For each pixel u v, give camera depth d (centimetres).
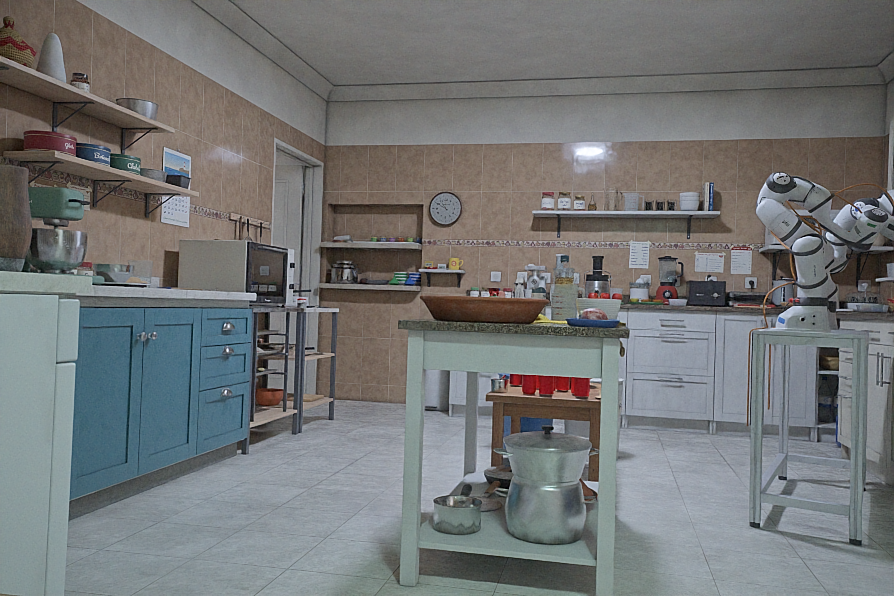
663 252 599.9
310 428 503.5
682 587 236.5
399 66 592.4
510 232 625.8
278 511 304.8
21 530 126.2
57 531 134.5
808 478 403.3
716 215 577.1
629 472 400.1
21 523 126.1
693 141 596.6
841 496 366.0
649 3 458.0
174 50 434.2
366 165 653.1
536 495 232.0
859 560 270.9
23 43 302.0
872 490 381.7
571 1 458.0
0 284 119.8
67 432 135.9
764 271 584.1
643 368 544.4
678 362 540.2
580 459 233.7
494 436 347.1
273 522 289.7
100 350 291.3
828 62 556.3
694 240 595.2
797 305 313.6
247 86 519.8
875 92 570.3
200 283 424.6
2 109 315.9
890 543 293.1
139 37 402.8
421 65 588.0
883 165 568.0
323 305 659.3
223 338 380.8
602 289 572.8
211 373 372.0
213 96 476.7
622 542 279.4
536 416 344.2
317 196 655.7
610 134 610.1
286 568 240.9
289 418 543.1
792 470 422.4
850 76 570.3
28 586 128.2
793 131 581.5
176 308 339.2
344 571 239.7
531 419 431.0
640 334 545.2
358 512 306.7
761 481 308.1
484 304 225.9
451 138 637.6
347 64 592.1
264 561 246.7
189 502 314.6
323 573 237.4
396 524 291.8
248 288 419.5
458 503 253.2
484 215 630.6
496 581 235.3
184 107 445.4
